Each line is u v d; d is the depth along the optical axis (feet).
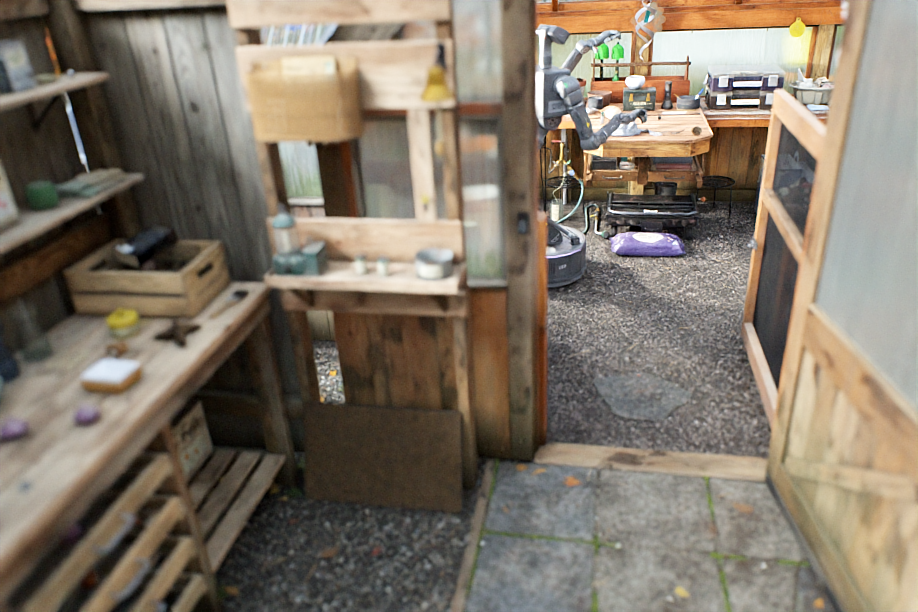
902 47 5.744
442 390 9.176
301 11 6.660
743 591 7.401
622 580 7.608
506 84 7.325
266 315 8.219
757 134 17.274
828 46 15.900
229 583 7.883
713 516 8.385
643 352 11.767
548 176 18.693
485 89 7.487
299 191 11.553
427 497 8.676
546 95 12.584
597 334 12.363
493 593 7.543
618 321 12.773
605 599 7.404
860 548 6.709
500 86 7.445
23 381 6.425
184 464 8.518
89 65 7.494
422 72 6.702
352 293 7.920
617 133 13.875
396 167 8.054
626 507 8.576
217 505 8.227
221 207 8.084
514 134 7.538
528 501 8.754
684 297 13.460
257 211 8.021
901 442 5.877
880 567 6.372
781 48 16.293
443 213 8.195
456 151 7.115
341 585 7.778
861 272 6.507
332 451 8.808
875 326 6.308
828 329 7.058
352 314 8.918
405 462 8.657
